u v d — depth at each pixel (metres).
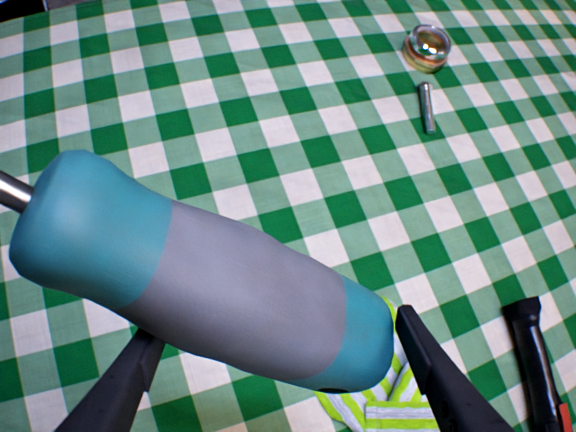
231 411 0.327
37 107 0.407
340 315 0.109
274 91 0.462
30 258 0.071
